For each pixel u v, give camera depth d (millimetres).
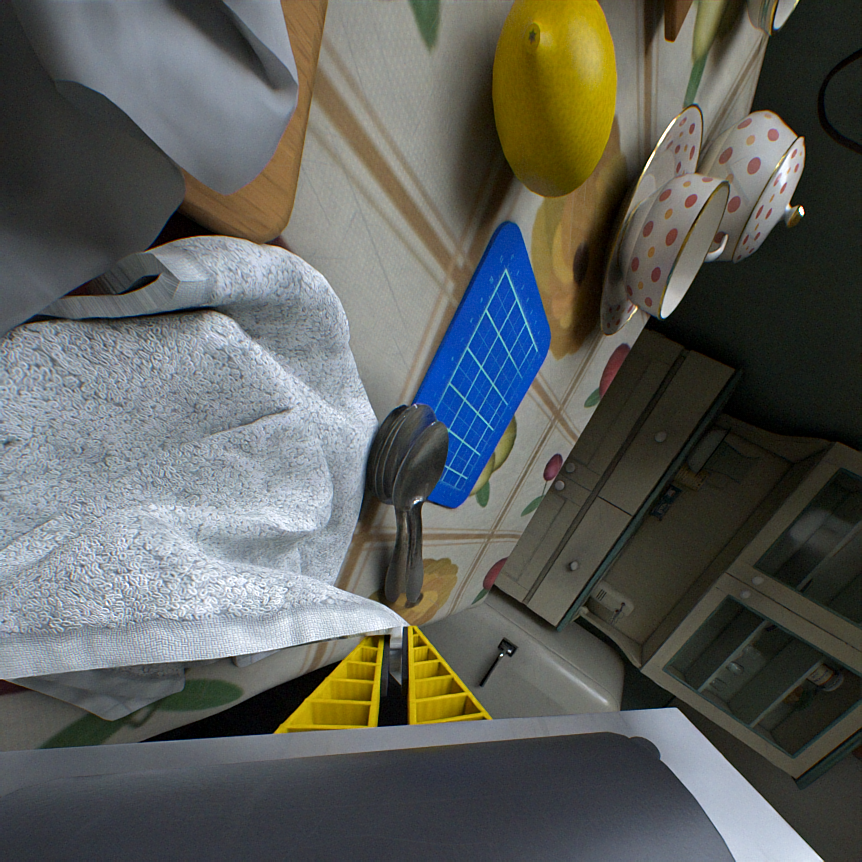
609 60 140
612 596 1441
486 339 248
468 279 209
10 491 102
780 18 263
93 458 112
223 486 135
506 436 361
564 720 69
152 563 95
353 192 140
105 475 118
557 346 338
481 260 208
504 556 603
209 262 93
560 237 252
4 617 92
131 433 113
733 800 58
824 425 1125
